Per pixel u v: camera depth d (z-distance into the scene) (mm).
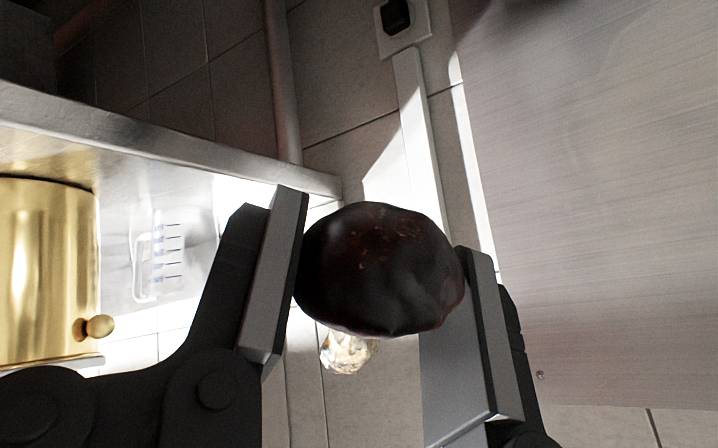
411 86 672
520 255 576
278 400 771
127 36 1173
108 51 1217
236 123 918
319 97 801
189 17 1038
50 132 418
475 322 92
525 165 584
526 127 589
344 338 106
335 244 87
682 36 514
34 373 59
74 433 57
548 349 548
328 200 722
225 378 65
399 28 689
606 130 540
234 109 925
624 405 506
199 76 999
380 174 712
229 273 83
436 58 680
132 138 473
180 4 1060
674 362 487
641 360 501
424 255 86
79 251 519
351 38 774
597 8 562
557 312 547
